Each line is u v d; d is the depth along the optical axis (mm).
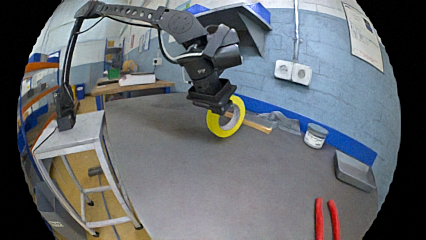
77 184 582
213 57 233
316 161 301
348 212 113
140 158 264
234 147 352
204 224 151
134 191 182
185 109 600
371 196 101
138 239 609
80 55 3127
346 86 323
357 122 304
